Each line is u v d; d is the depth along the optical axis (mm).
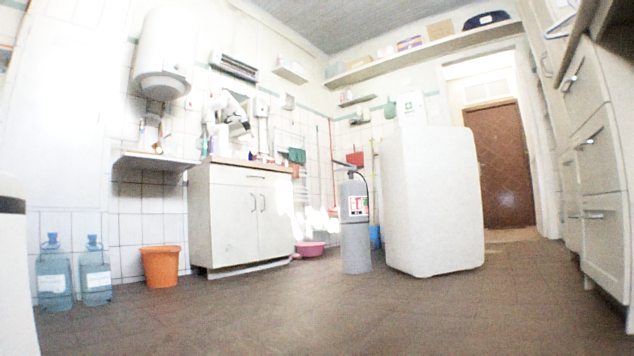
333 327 856
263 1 2537
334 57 3711
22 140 876
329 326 867
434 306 951
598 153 595
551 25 904
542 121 2123
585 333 497
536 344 527
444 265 1413
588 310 610
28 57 872
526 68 2195
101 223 1180
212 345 724
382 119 3236
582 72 596
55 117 1005
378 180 2845
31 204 902
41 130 950
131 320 871
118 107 1506
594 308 608
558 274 1039
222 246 1708
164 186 1752
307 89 3257
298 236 2856
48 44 947
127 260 1485
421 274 1386
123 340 693
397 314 922
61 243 1003
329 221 3351
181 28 1472
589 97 589
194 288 1423
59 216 1009
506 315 745
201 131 2034
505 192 3869
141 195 1612
